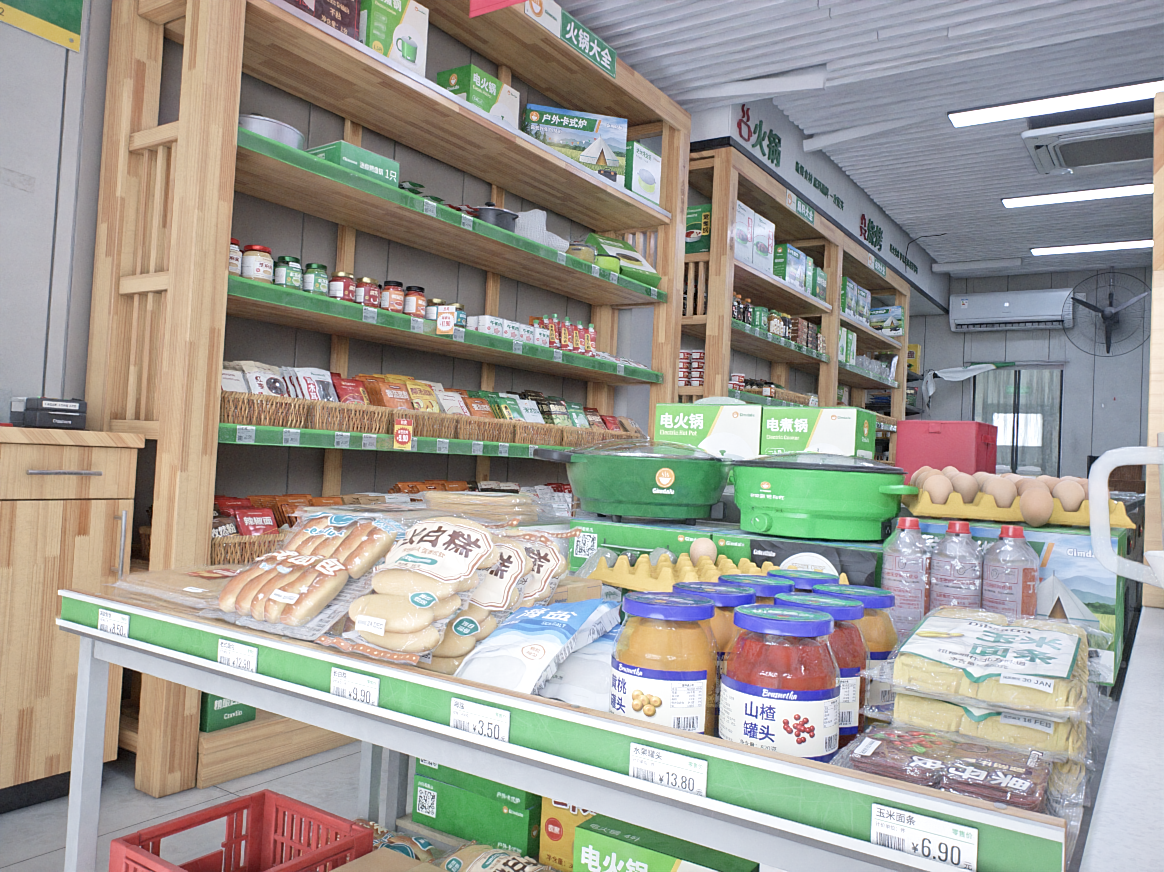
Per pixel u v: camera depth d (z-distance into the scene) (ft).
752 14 13.004
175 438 7.417
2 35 7.645
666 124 14.745
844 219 22.040
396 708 2.984
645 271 14.075
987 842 1.987
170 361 7.518
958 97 16.700
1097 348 29.679
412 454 11.896
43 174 7.949
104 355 8.113
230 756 7.754
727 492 6.211
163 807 7.121
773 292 19.328
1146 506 2.359
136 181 8.253
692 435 6.490
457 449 10.378
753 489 4.804
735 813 2.293
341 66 9.183
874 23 13.019
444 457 12.421
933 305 30.831
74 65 8.147
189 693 7.493
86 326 8.295
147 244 8.092
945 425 10.195
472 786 5.583
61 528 6.970
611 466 5.108
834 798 2.176
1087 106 16.688
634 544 5.176
